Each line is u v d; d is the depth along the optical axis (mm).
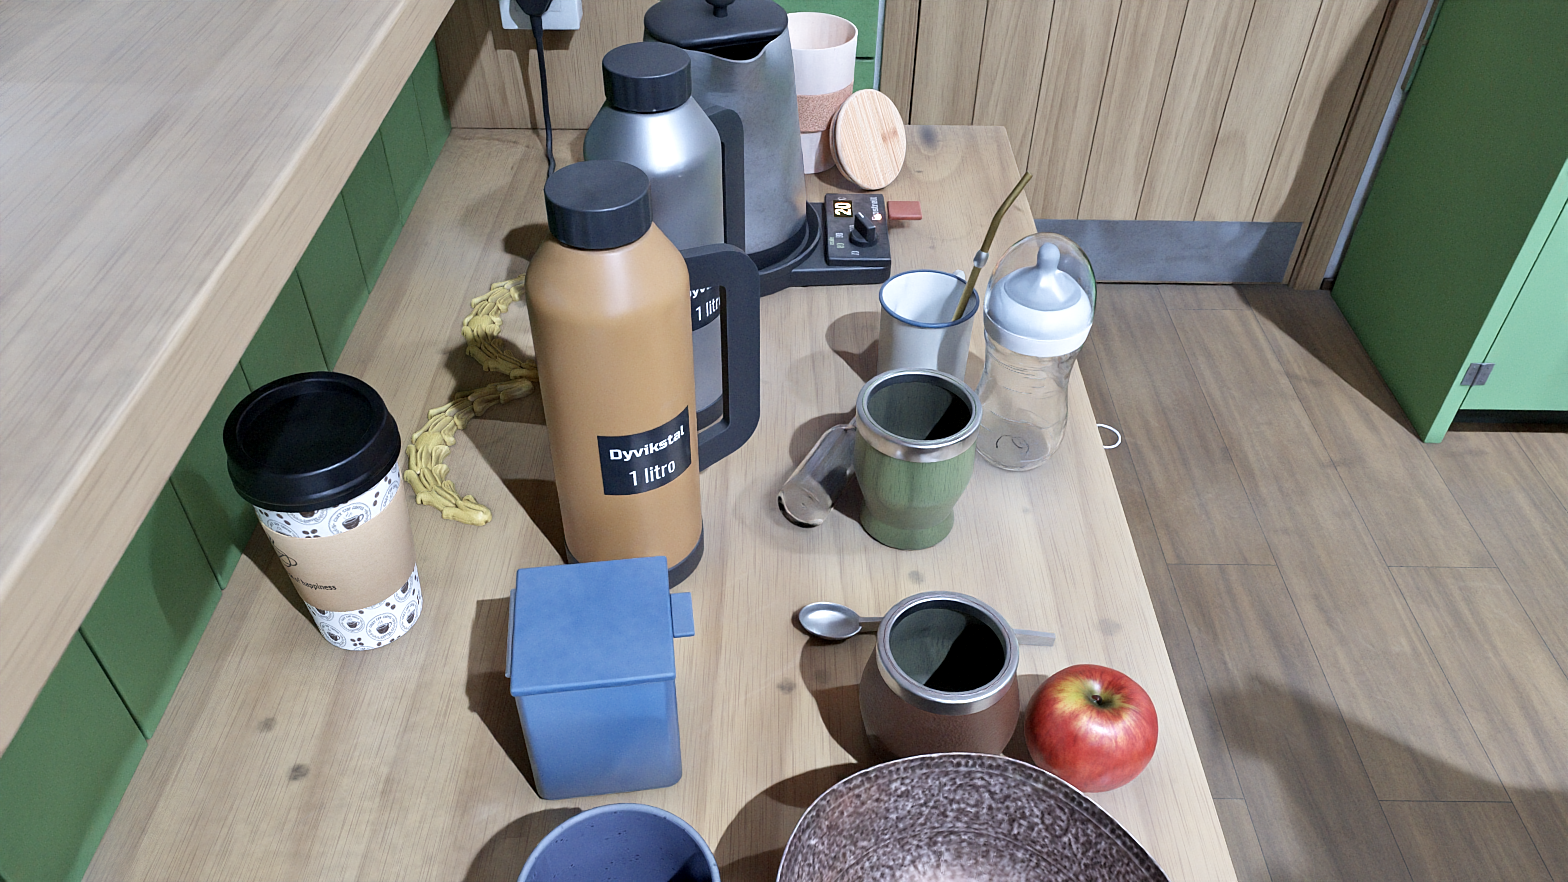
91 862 583
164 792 613
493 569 736
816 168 1133
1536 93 1891
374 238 976
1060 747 588
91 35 350
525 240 1037
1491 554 1991
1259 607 1895
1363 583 1937
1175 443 2204
